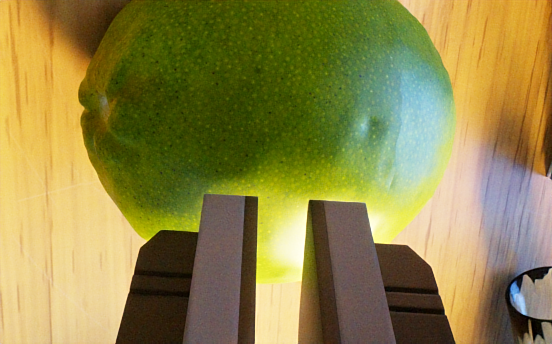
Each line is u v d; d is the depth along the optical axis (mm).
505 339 297
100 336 207
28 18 170
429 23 227
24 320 194
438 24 228
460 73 239
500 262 280
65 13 174
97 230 196
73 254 195
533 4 245
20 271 189
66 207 190
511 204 272
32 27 172
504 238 276
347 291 98
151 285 106
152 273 109
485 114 251
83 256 197
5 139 177
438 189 251
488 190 263
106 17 179
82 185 190
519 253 283
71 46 177
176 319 100
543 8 247
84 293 200
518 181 270
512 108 256
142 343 96
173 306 102
